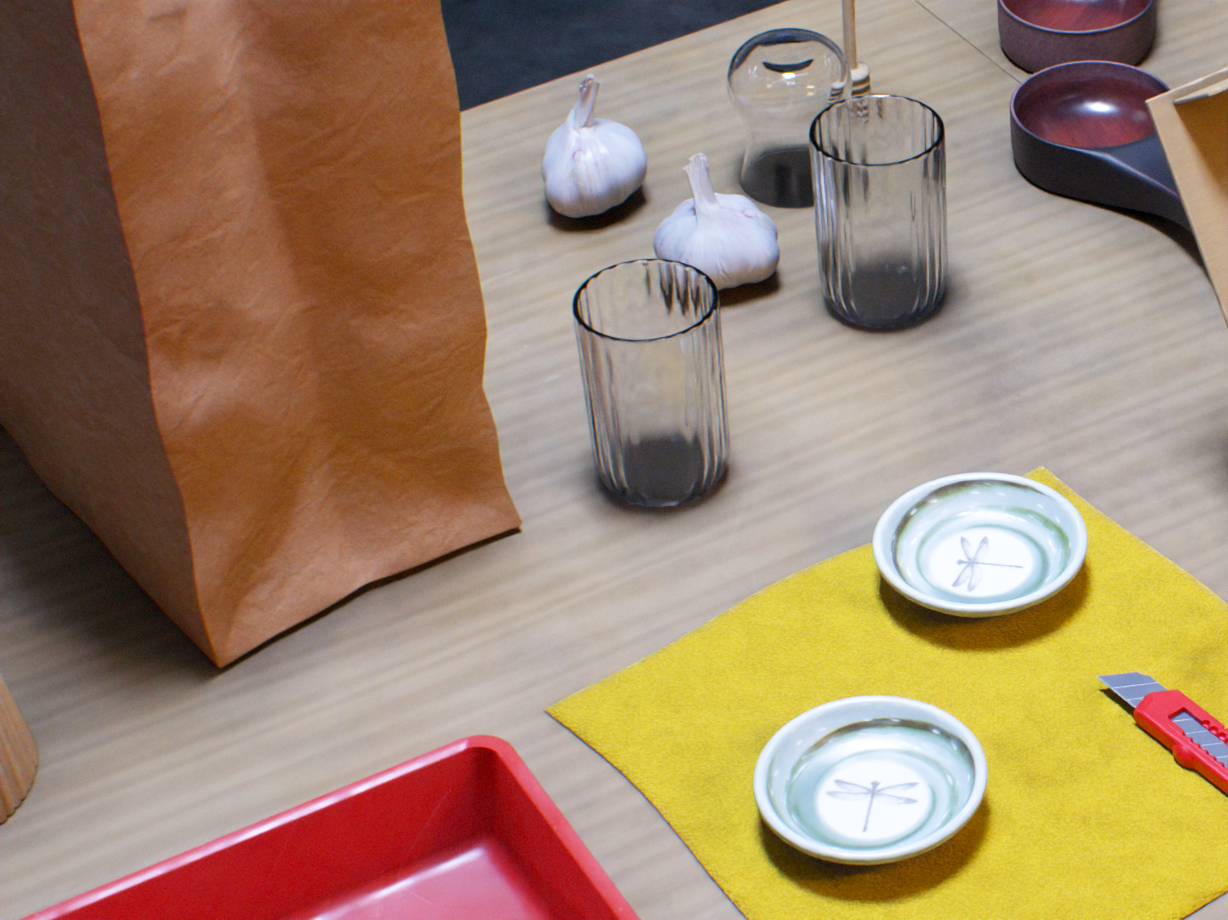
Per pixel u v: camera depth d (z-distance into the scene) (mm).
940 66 1823
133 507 1424
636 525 1510
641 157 1693
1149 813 1365
